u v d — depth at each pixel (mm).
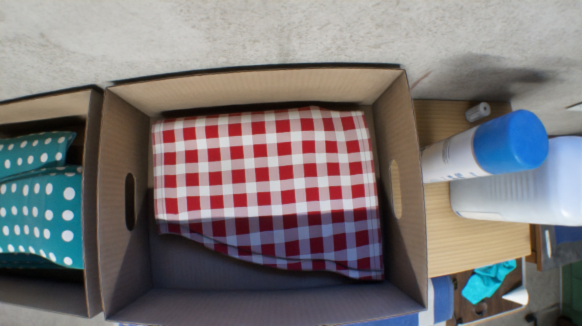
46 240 281
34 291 296
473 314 766
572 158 198
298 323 258
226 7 198
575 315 1361
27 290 295
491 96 409
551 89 362
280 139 365
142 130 387
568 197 195
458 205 373
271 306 309
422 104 426
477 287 776
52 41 199
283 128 363
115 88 294
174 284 374
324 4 201
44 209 285
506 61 281
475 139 245
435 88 381
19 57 210
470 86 368
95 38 210
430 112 424
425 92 399
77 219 295
